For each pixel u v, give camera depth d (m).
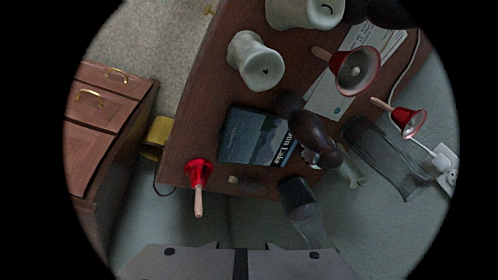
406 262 0.302
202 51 0.245
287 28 0.239
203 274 0.074
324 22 0.157
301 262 0.089
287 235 0.619
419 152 0.352
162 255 0.085
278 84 0.305
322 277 0.076
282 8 0.188
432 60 0.356
